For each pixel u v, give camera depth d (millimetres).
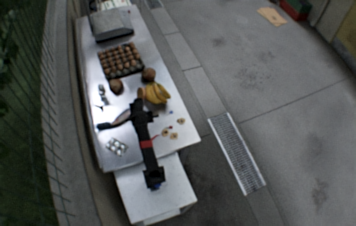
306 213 1885
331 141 2365
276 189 2035
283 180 2088
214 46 3040
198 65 2823
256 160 2200
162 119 1403
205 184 2042
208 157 2191
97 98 1448
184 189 1248
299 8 3444
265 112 2523
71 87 1109
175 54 2897
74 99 1179
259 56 3021
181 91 2589
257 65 2919
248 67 2882
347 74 3086
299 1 3611
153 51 1708
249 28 3359
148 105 1449
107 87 1501
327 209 1896
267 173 2127
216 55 2947
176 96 1501
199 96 2573
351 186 2033
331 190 2017
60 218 734
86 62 1611
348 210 1866
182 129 1376
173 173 1296
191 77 2712
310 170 2153
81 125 1184
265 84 2751
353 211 1852
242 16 3529
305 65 3042
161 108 1444
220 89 2647
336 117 2571
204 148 2240
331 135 2412
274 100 2627
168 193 1229
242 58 2962
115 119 1337
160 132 1355
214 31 3222
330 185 2051
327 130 2449
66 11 1441
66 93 1051
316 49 3310
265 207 1933
